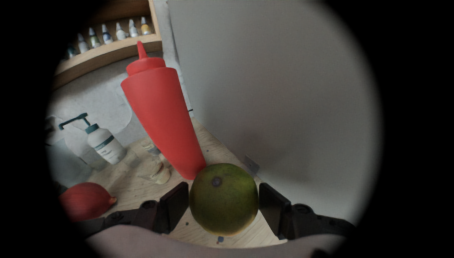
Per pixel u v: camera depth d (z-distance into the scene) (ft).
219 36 0.220
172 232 0.215
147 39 0.425
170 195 0.166
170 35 0.627
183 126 0.262
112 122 0.686
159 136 0.226
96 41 0.237
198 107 0.791
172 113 0.217
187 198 0.240
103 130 0.454
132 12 0.298
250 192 0.192
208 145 0.643
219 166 0.273
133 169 0.497
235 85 0.283
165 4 0.409
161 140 0.235
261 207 0.196
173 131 0.238
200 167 0.405
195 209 0.181
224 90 0.351
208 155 0.560
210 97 0.493
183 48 0.515
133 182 0.406
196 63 0.453
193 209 0.186
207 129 0.825
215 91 0.417
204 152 0.587
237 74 0.251
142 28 0.383
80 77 0.318
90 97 0.447
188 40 0.399
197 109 0.850
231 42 0.200
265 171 0.320
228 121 0.433
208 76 0.408
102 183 0.370
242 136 0.379
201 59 0.386
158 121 0.201
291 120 0.167
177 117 0.234
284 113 0.177
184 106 0.260
